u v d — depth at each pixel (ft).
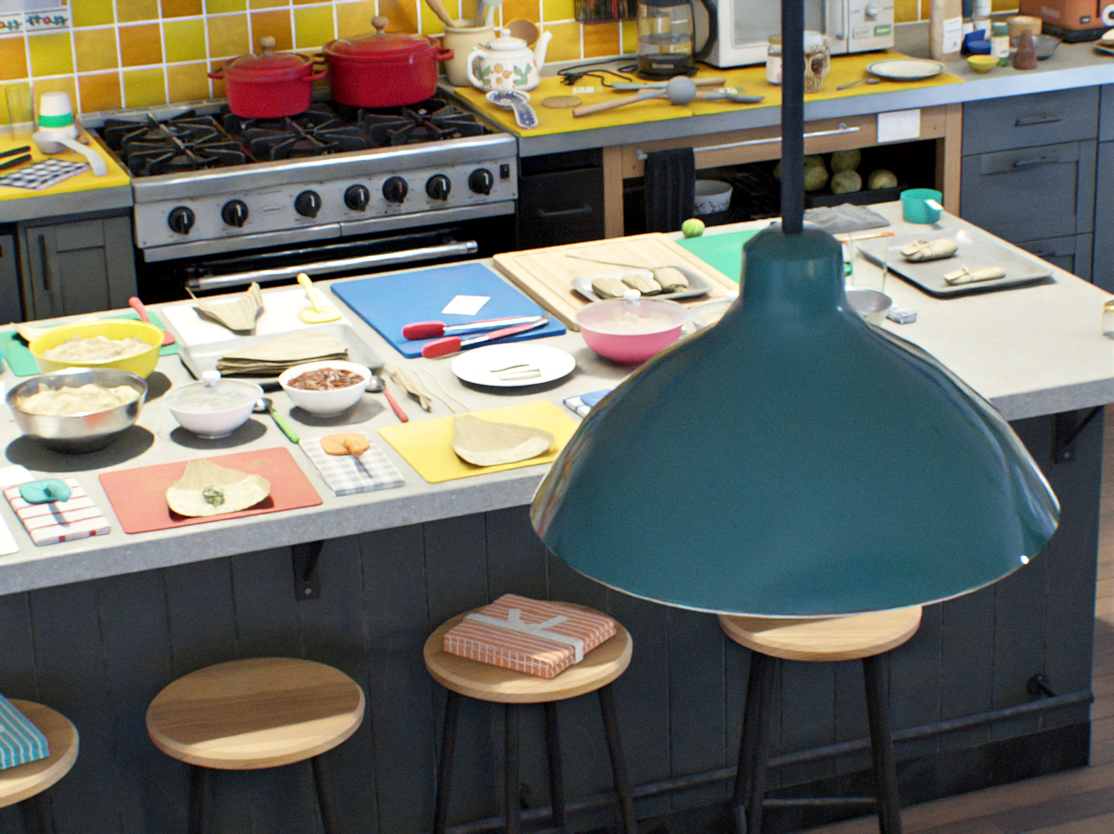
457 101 20.891
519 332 14.792
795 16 5.245
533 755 14.646
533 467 12.894
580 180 19.960
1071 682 15.886
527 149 19.625
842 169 22.127
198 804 13.092
